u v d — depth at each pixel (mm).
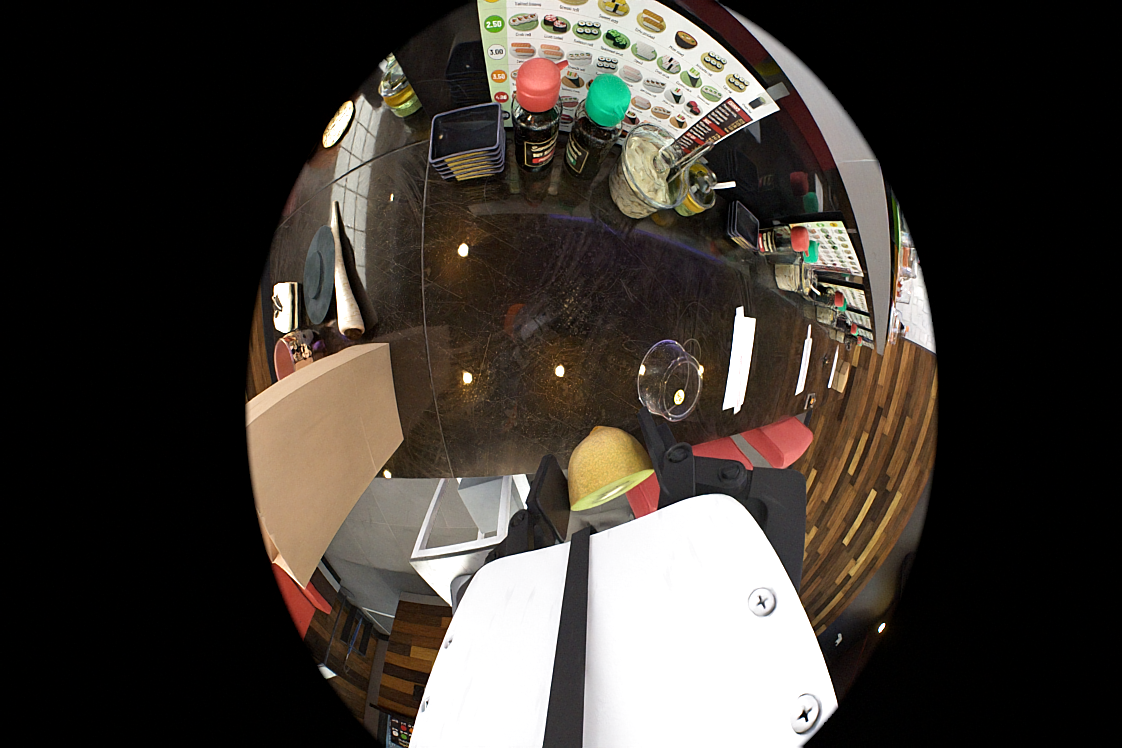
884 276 146
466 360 293
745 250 363
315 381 97
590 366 356
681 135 188
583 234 282
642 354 376
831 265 308
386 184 153
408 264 214
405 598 1234
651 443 86
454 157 143
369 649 1103
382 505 982
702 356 419
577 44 78
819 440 2175
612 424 407
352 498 147
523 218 250
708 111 131
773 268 403
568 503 126
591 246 291
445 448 326
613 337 351
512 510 900
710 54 61
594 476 103
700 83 98
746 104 96
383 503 982
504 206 235
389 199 165
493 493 843
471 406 318
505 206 236
